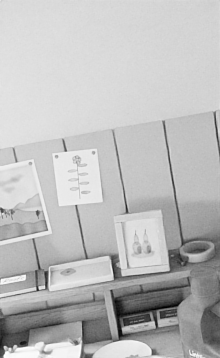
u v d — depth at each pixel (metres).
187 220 2.174
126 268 2.063
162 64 1.865
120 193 2.151
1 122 2.000
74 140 2.109
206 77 1.939
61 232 2.184
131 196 2.153
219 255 2.086
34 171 2.132
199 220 2.174
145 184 2.143
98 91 1.932
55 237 2.188
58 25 1.686
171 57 1.845
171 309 2.167
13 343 2.191
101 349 2.055
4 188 2.145
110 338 2.125
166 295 2.210
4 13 1.628
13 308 2.250
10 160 2.125
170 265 2.083
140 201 2.157
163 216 2.170
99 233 2.185
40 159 2.124
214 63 1.890
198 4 1.685
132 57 1.825
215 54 1.857
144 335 2.108
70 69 1.835
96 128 2.087
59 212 2.167
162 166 2.129
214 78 1.948
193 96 2.009
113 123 2.076
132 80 1.909
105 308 2.221
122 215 2.048
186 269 2.047
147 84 1.933
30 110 1.968
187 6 1.686
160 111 2.053
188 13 1.708
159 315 2.150
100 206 2.162
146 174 2.135
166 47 1.807
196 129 2.100
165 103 2.022
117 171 2.134
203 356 1.814
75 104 1.970
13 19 1.649
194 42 1.804
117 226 2.053
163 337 2.083
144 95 1.975
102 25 1.705
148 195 2.152
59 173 2.133
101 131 2.102
